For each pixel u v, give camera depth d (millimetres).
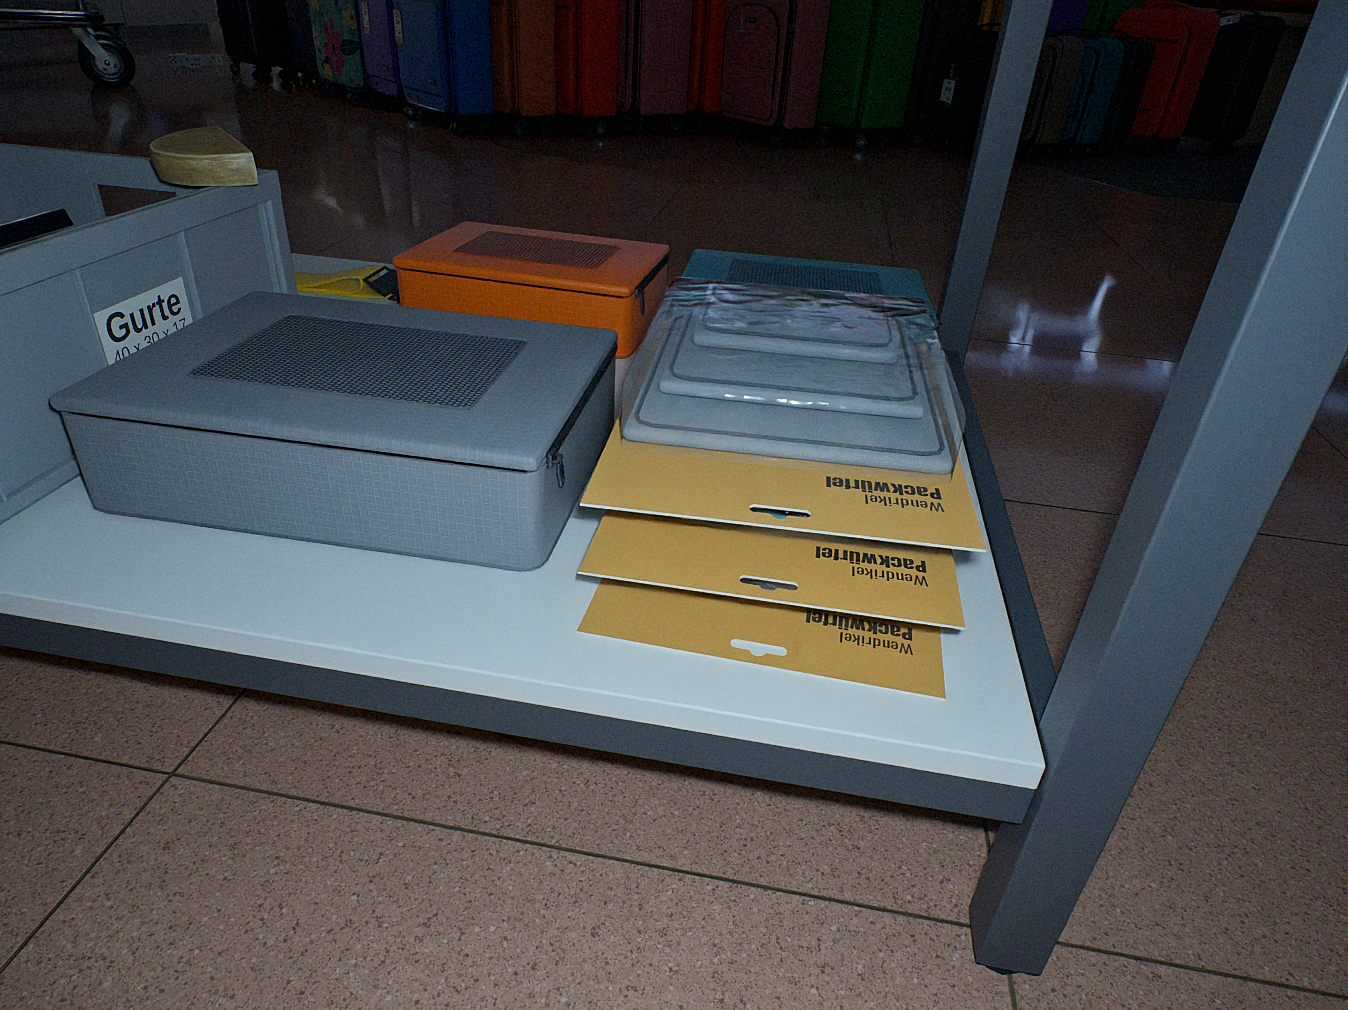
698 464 519
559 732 509
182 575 551
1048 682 541
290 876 574
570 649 512
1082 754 436
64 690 704
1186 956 561
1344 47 279
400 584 556
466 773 655
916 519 479
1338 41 283
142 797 620
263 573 558
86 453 577
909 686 499
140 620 519
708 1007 516
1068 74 3247
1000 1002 528
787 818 637
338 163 2588
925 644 533
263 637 508
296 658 513
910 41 3238
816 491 499
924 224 2339
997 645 538
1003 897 501
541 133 3187
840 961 545
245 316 700
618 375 870
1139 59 3386
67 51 4795
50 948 523
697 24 3279
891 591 499
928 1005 524
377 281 1013
